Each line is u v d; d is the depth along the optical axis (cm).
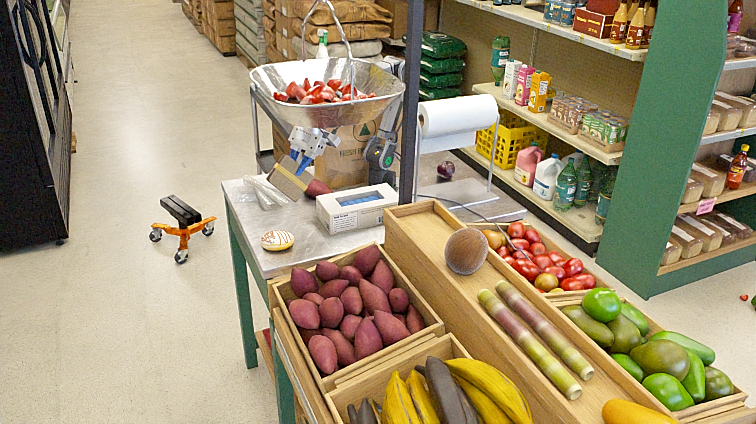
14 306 263.1
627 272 284.2
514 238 168.8
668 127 246.0
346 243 163.4
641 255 273.8
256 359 232.5
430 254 144.6
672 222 254.4
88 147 420.9
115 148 420.0
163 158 406.4
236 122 468.5
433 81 432.6
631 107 313.8
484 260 136.3
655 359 115.4
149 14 839.0
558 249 168.4
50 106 330.3
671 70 239.0
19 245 294.2
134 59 627.5
